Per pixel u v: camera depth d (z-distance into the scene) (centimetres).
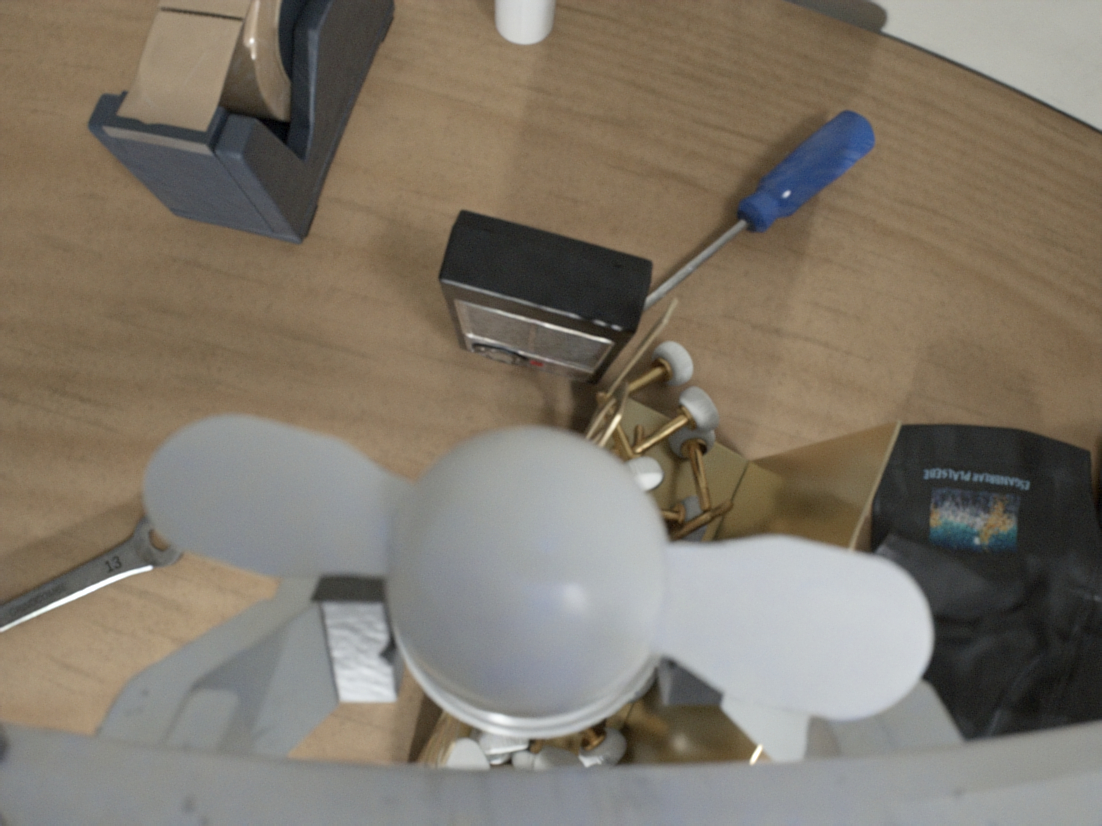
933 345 38.7
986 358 38.8
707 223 38.8
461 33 39.7
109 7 38.8
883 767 5.2
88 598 33.8
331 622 8.5
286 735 8.2
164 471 5.9
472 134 38.7
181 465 5.9
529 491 5.1
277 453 6.1
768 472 32.6
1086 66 37.6
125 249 36.6
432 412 36.3
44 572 33.8
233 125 27.3
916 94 41.2
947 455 37.6
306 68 31.6
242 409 35.7
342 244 37.3
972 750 5.3
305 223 36.4
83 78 37.9
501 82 39.3
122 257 36.5
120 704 6.4
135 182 37.2
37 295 35.9
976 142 41.0
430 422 36.3
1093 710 33.0
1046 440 38.2
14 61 37.9
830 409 37.7
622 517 5.2
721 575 5.6
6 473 34.4
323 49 31.5
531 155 38.7
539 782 5.1
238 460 6.0
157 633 33.8
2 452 34.5
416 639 5.3
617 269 25.4
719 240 37.3
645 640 5.4
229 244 37.0
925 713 6.5
